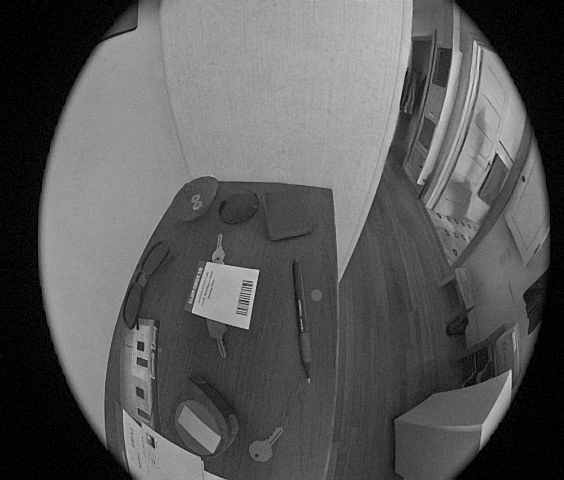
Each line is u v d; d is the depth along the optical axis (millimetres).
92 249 104
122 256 176
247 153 315
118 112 104
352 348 835
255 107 247
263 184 331
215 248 239
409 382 655
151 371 121
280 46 167
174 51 140
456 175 1147
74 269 62
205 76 196
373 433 511
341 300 1012
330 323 182
